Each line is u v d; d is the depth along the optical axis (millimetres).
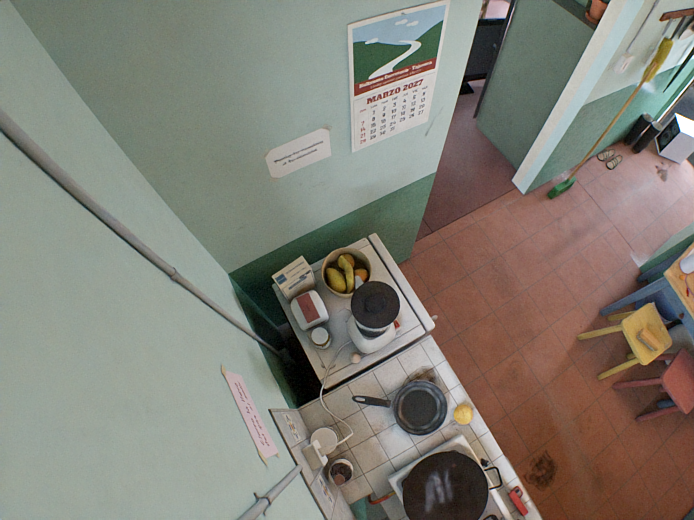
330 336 1374
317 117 924
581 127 1977
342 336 1372
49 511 157
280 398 1127
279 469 681
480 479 1050
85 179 450
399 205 1642
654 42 1433
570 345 2104
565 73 1783
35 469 166
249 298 1657
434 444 1203
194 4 519
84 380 267
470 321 2215
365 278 1399
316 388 2101
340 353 1346
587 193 2559
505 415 1968
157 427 346
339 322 1394
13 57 328
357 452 1208
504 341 2149
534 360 2087
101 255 412
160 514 261
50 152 368
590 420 1902
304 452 938
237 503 417
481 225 2481
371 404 1228
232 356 830
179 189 887
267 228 1264
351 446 1218
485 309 2240
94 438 240
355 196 1382
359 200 1424
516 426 1936
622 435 1837
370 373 1321
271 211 1190
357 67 825
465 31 876
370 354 1339
